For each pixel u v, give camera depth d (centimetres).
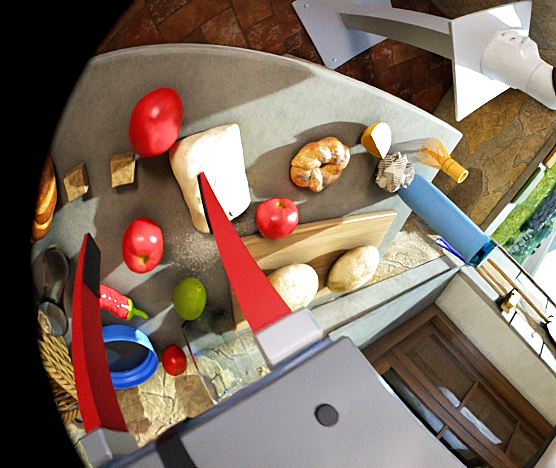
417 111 39.9
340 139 33.5
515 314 133.8
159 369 29.2
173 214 19.6
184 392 31.0
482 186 167.2
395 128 39.8
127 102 6.4
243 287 7.4
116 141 7.6
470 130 160.9
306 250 45.0
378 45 95.9
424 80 138.5
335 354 6.7
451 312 141.5
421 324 127.1
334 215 46.6
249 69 15.7
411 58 116.2
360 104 30.6
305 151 28.9
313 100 25.0
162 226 18.9
